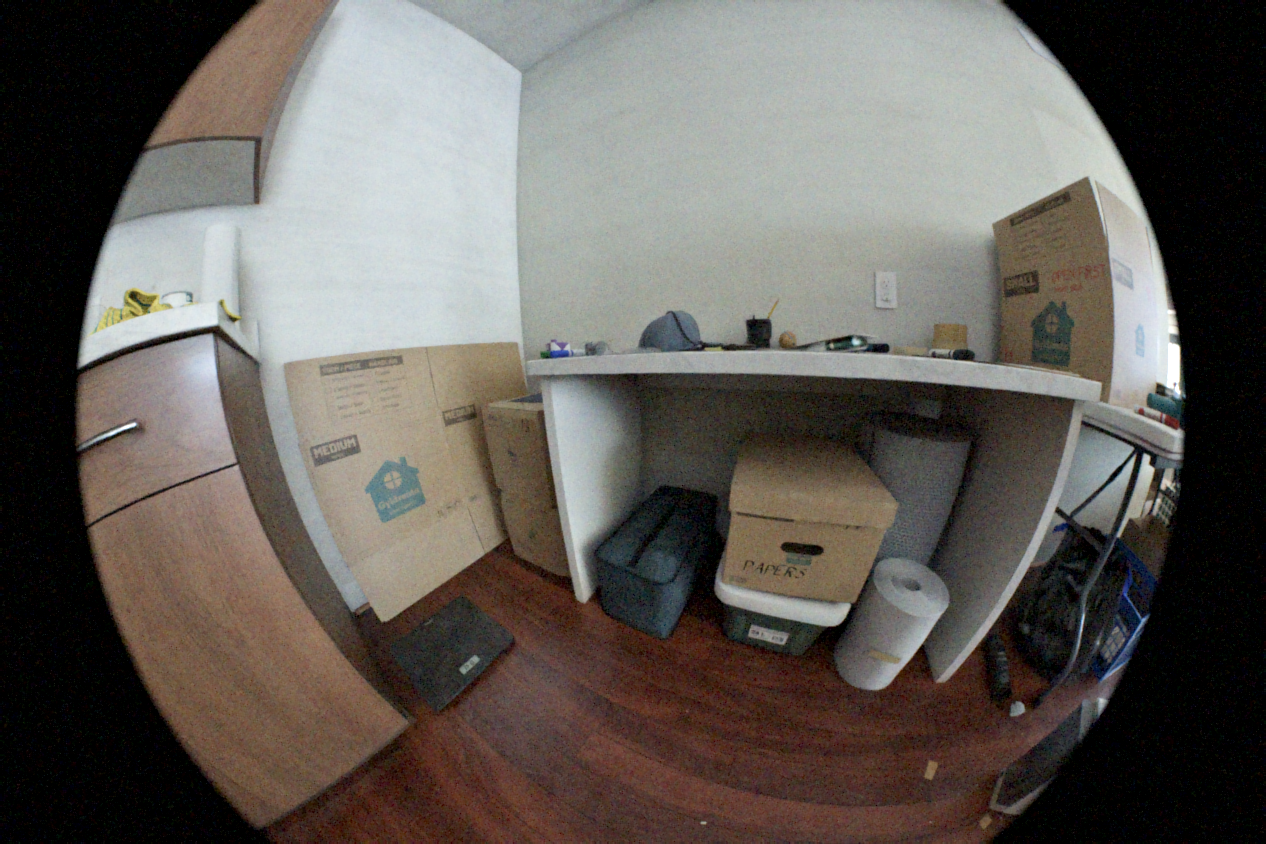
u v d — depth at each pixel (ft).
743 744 1.163
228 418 0.511
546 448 2.516
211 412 0.421
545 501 2.663
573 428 2.325
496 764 1.030
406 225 2.408
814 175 2.018
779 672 1.653
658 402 3.516
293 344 1.600
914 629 1.052
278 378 1.504
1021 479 0.838
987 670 0.793
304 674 0.573
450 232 2.947
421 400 2.777
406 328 2.680
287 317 1.505
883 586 1.347
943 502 1.388
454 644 1.909
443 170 2.599
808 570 1.551
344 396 2.016
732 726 1.310
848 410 2.481
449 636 1.983
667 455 3.637
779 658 1.777
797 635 1.662
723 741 1.213
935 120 1.102
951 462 1.315
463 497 3.172
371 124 1.579
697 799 0.850
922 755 0.567
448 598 2.519
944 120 1.039
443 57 1.832
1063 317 0.617
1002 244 1.088
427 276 2.803
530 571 3.068
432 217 2.672
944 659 1.045
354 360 2.102
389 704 0.927
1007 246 1.035
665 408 3.490
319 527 1.843
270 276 1.268
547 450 2.528
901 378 0.948
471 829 0.542
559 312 3.906
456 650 1.852
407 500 2.530
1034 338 0.961
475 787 0.834
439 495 2.885
